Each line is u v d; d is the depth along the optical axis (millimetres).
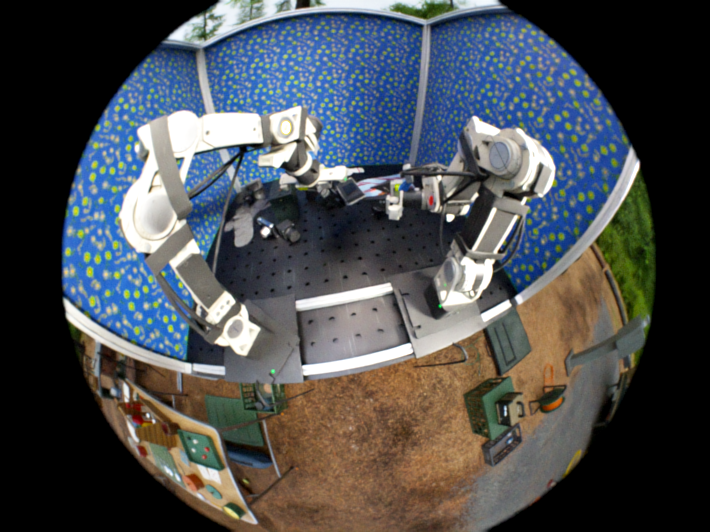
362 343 341
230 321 191
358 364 297
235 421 669
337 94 508
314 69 377
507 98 192
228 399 771
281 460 546
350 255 481
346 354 327
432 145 658
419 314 342
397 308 388
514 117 215
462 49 171
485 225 177
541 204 257
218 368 260
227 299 183
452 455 545
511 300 375
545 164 80
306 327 360
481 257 212
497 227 178
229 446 487
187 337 303
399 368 1035
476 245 204
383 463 584
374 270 451
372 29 215
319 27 180
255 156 653
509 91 168
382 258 474
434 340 315
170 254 94
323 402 888
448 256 284
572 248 172
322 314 380
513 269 406
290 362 289
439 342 311
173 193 78
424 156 756
